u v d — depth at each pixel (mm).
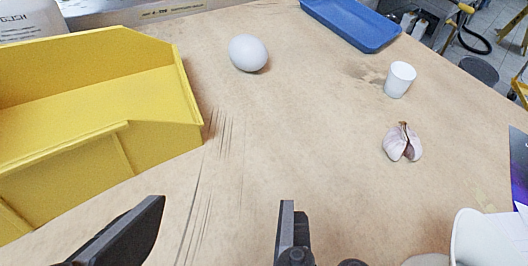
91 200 217
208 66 413
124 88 324
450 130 379
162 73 366
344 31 549
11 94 267
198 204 229
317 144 324
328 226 234
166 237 204
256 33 528
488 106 443
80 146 186
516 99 1721
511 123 410
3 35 276
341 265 66
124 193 225
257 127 330
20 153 236
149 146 233
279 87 407
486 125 398
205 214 223
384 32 627
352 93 425
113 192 224
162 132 235
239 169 271
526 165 336
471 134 376
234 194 245
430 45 1686
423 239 237
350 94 422
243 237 213
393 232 238
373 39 588
